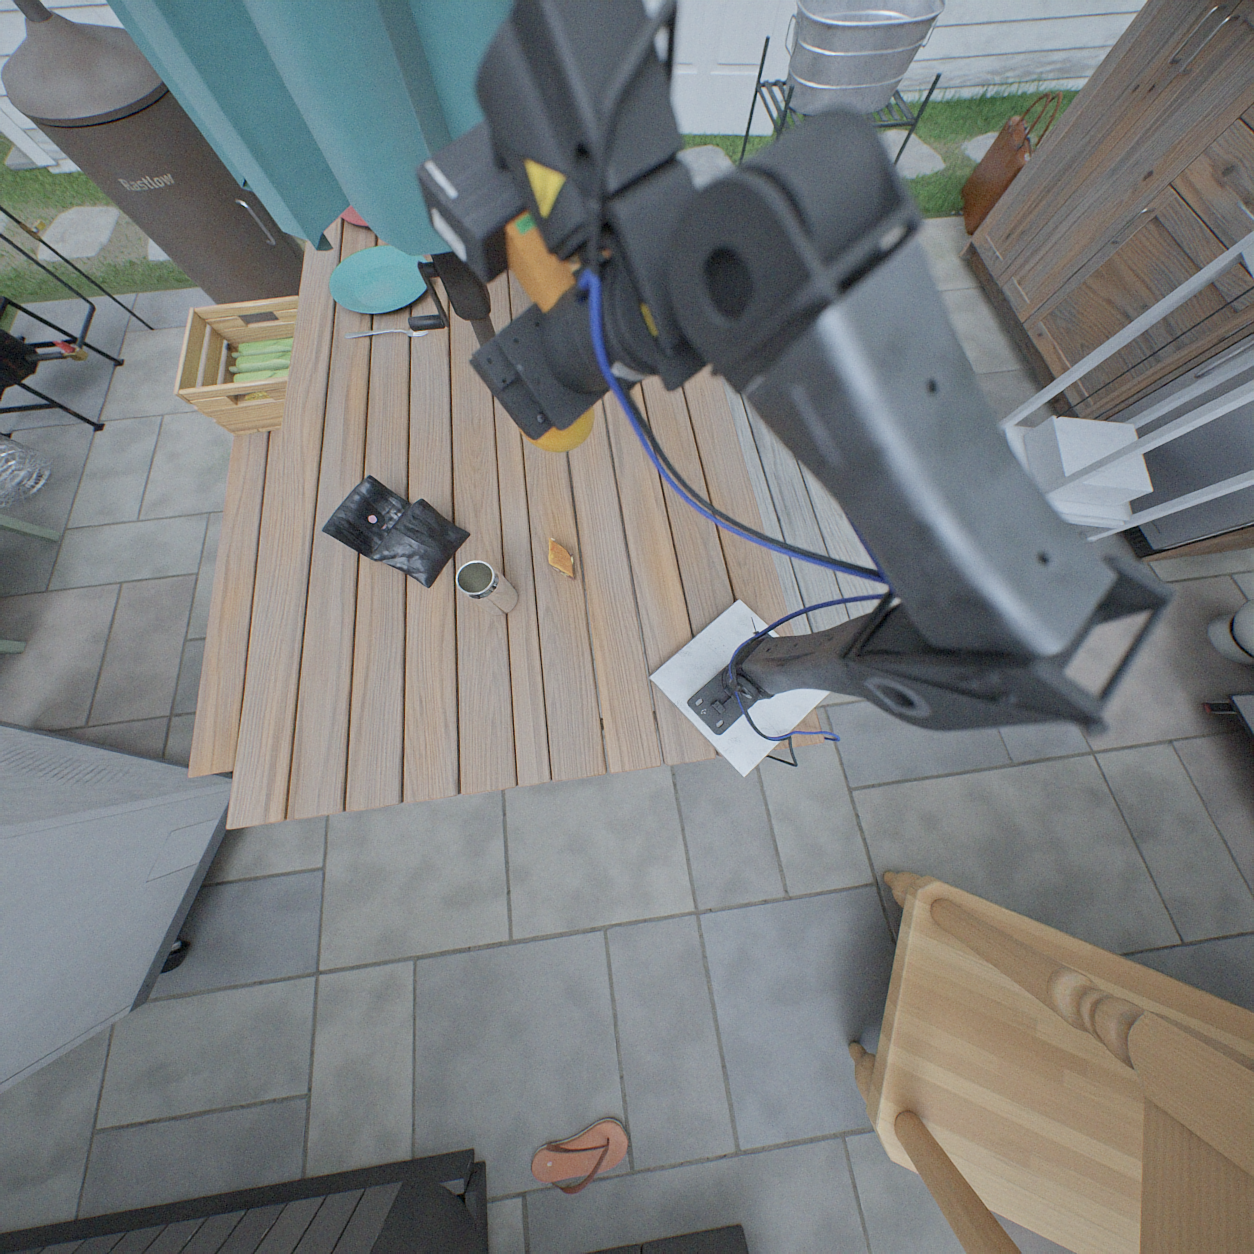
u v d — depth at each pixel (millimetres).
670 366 201
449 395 804
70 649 1394
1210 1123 492
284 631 653
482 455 757
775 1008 1090
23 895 753
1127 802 1243
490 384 270
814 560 295
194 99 330
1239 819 1228
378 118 323
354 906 1162
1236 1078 488
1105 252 1434
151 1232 903
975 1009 920
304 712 614
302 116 341
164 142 1150
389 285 892
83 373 1772
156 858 970
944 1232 960
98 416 1701
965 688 185
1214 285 1205
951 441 141
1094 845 1207
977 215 1985
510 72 136
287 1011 1089
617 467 748
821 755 1286
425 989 1103
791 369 139
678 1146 1006
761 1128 1016
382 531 697
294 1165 996
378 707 616
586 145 139
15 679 1363
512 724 611
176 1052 1063
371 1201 904
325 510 721
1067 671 1366
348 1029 1078
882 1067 899
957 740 1299
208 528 1537
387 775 587
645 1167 995
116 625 1422
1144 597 164
